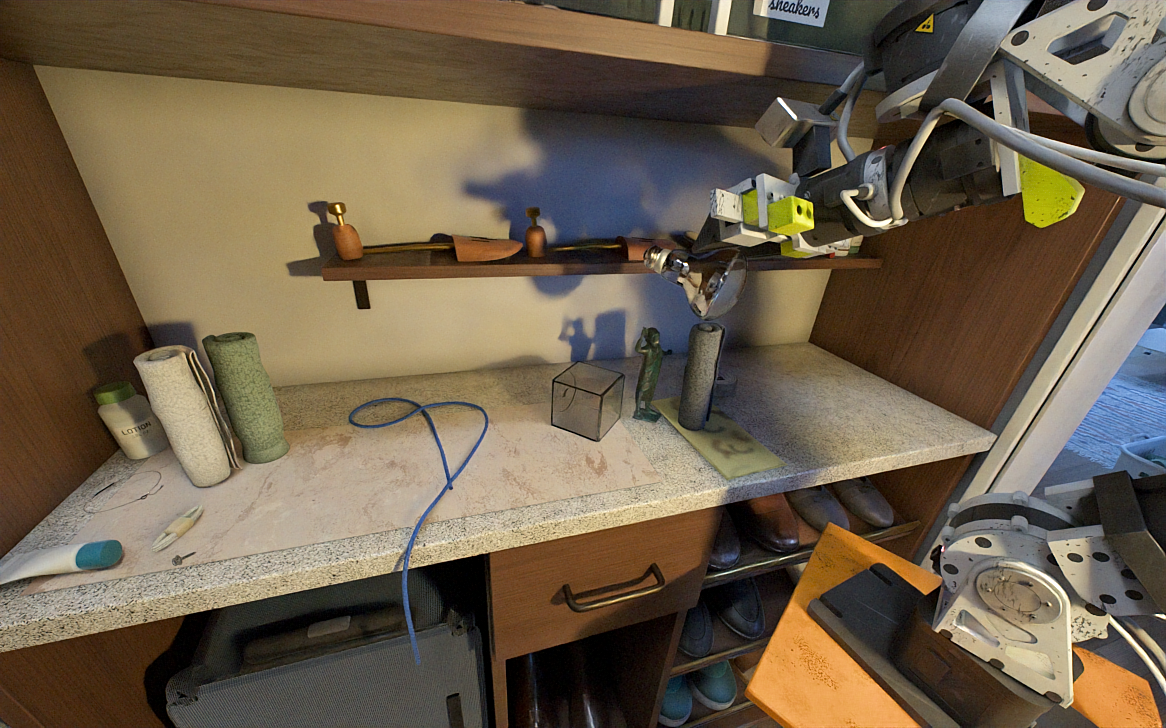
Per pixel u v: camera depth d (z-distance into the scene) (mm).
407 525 435
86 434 482
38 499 421
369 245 629
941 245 702
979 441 642
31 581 363
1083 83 213
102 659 476
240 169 547
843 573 471
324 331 665
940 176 267
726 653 781
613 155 672
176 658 593
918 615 353
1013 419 645
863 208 303
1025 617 289
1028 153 201
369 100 554
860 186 292
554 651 1074
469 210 647
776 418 664
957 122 266
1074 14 209
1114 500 272
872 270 819
